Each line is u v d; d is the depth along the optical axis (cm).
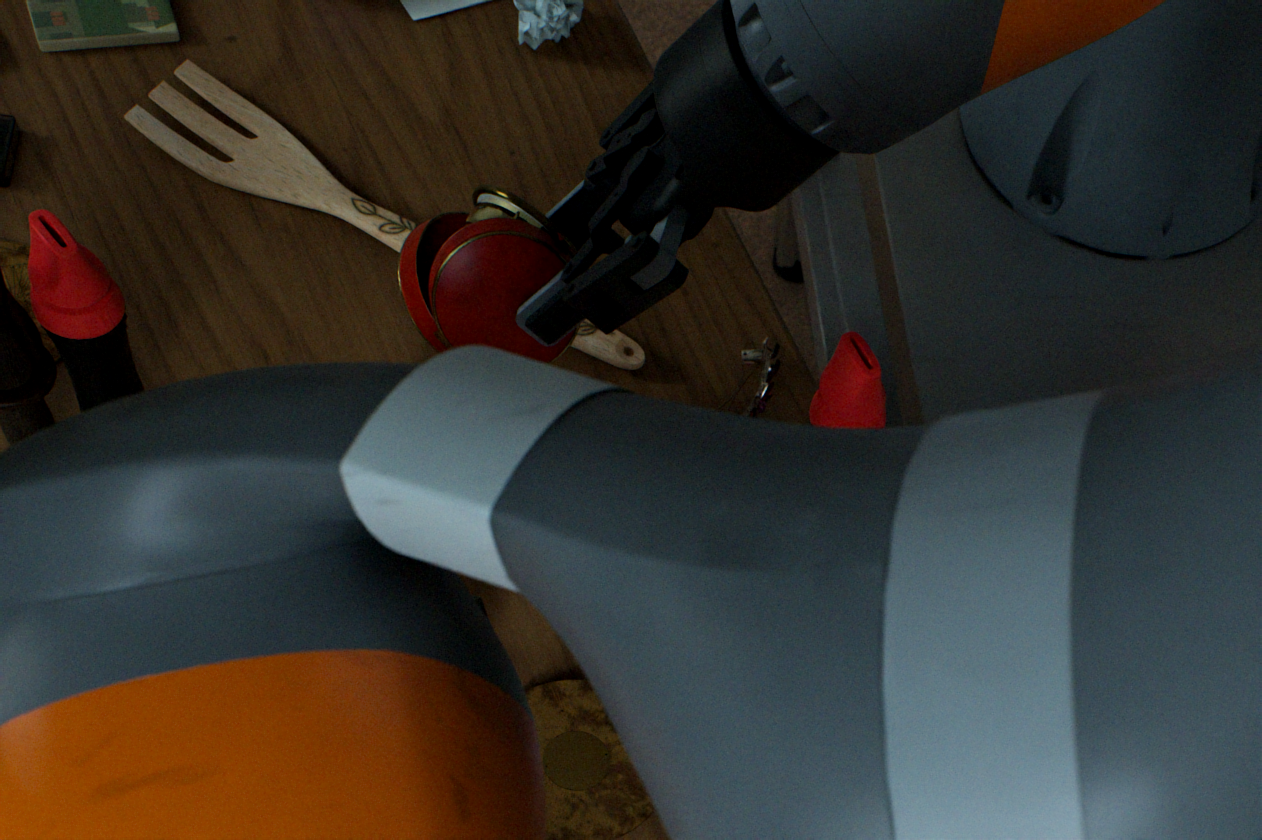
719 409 95.5
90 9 98.8
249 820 34.8
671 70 73.6
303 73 100.5
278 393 35.8
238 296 93.4
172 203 95.2
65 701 35.3
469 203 98.6
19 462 36.3
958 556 29.9
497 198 82.8
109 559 35.5
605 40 105.5
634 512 32.5
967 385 118.2
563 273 79.4
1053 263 124.1
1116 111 118.2
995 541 29.7
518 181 99.9
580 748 84.2
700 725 31.1
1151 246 124.9
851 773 29.8
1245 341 123.9
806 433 34.4
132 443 35.4
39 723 35.3
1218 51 114.6
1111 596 28.5
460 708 38.1
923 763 29.4
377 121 100.0
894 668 29.6
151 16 99.3
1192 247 126.0
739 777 30.7
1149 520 28.8
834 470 32.5
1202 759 28.1
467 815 37.2
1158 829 28.4
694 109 72.9
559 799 82.9
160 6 99.8
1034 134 122.1
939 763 29.3
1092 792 28.5
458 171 99.5
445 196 98.6
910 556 30.2
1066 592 28.8
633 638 32.0
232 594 36.1
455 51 103.2
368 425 34.0
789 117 72.5
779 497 32.1
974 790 29.1
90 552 35.4
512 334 83.0
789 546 31.3
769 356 97.6
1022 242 124.5
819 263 151.5
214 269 93.8
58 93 97.0
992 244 124.0
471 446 33.7
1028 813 28.9
